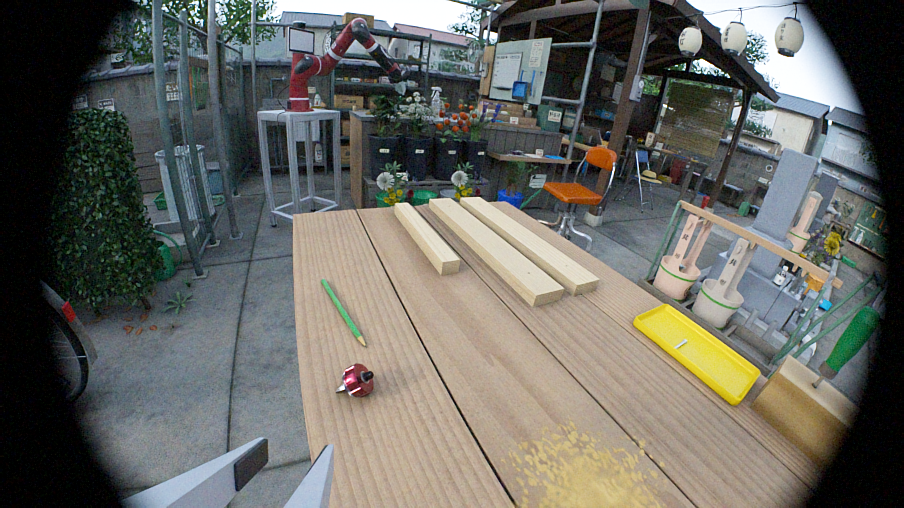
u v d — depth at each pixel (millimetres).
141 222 1173
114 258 960
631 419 317
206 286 1511
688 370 393
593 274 617
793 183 1501
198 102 1777
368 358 358
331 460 124
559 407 328
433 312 451
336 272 509
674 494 236
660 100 5081
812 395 260
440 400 321
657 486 245
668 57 4902
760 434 290
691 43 1796
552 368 380
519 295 518
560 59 4667
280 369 1153
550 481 251
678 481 248
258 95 3229
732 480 241
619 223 3385
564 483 250
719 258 1906
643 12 2197
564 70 4819
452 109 4479
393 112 2066
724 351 425
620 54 5007
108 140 873
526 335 431
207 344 1175
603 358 404
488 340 413
